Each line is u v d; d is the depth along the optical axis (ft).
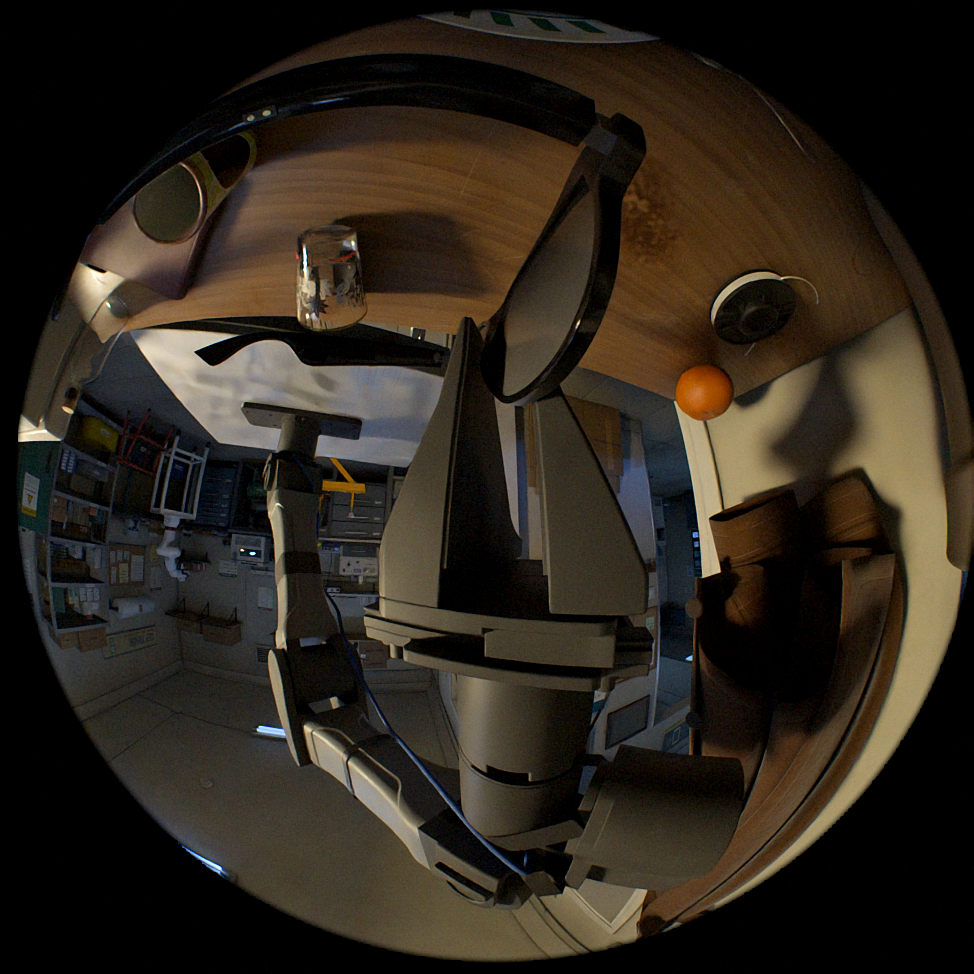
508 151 0.248
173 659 5.734
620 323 0.626
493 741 0.235
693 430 1.165
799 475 0.700
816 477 0.633
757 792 0.237
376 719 7.288
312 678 0.653
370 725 0.609
